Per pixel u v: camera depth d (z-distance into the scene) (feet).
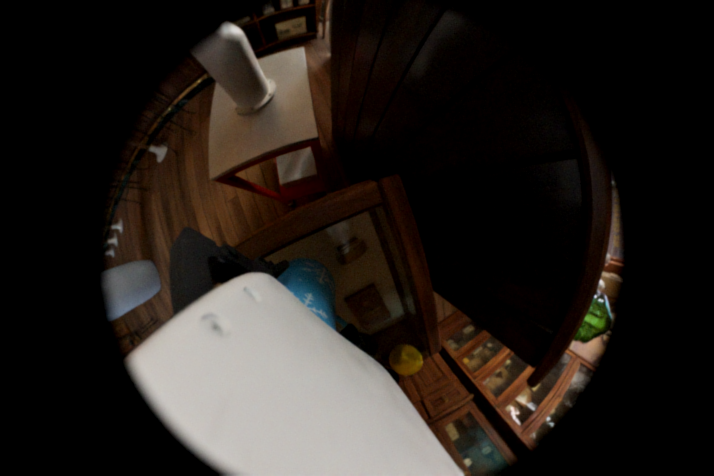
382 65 0.485
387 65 0.460
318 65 2.340
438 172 0.674
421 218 1.067
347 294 1.404
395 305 1.522
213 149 0.693
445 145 0.531
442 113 0.433
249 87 0.481
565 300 0.194
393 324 1.575
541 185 0.222
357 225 1.293
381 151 1.156
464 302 0.872
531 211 0.289
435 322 0.915
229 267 0.182
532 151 0.202
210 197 2.684
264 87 0.580
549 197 0.209
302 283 0.423
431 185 0.790
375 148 1.230
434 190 0.779
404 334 1.386
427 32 0.168
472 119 0.333
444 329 4.286
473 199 0.536
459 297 0.920
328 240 1.277
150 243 2.210
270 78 0.633
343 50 0.603
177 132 1.753
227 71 0.269
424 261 0.796
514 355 2.572
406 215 0.727
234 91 0.441
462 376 2.794
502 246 0.470
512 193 0.339
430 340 0.951
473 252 0.661
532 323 0.342
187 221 2.606
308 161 2.142
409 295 1.711
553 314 0.240
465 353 3.138
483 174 0.428
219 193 2.732
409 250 0.766
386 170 1.256
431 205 0.876
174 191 2.270
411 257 0.776
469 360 3.414
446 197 0.708
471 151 0.423
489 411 1.511
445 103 0.385
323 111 2.800
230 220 2.945
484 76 0.183
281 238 0.648
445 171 0.623
